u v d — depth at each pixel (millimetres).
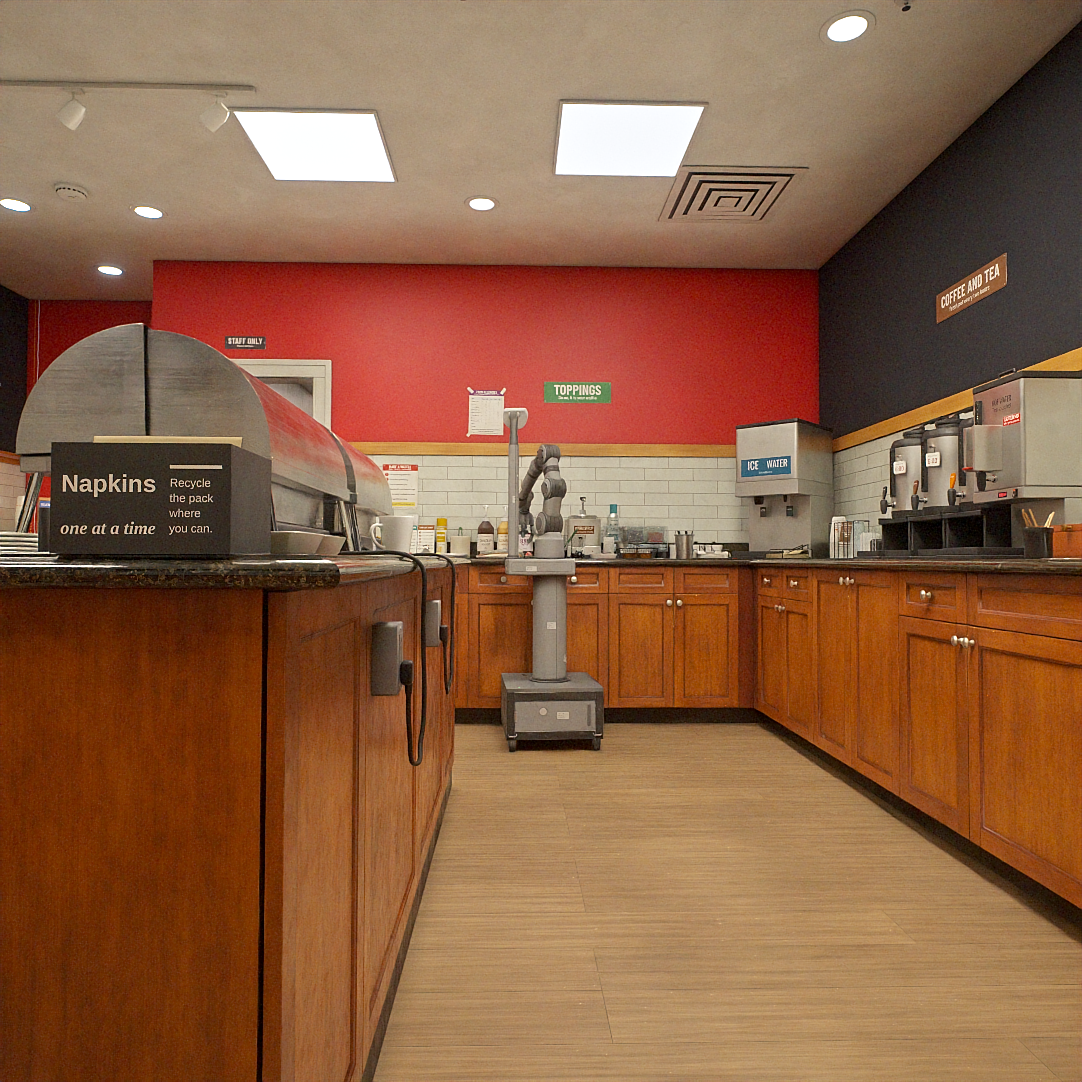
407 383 4841
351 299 4845
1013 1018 1540
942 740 2383
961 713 2270
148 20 2669
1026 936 1876
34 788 775
